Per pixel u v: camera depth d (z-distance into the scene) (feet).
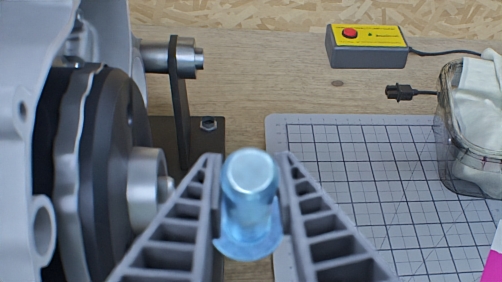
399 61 1.906
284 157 0.475
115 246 0.569
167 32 1.888
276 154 0.484
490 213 1.508
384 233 1.403
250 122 1.633
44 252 0.477
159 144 1.479
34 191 0.518
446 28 2.132
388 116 1.734
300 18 1.998
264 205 0.422
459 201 1.522
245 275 1.267
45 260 0.472
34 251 0.447
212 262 1.248
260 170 0.392
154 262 0.334
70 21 0.556
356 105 1.765
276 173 0.400
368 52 1.849
